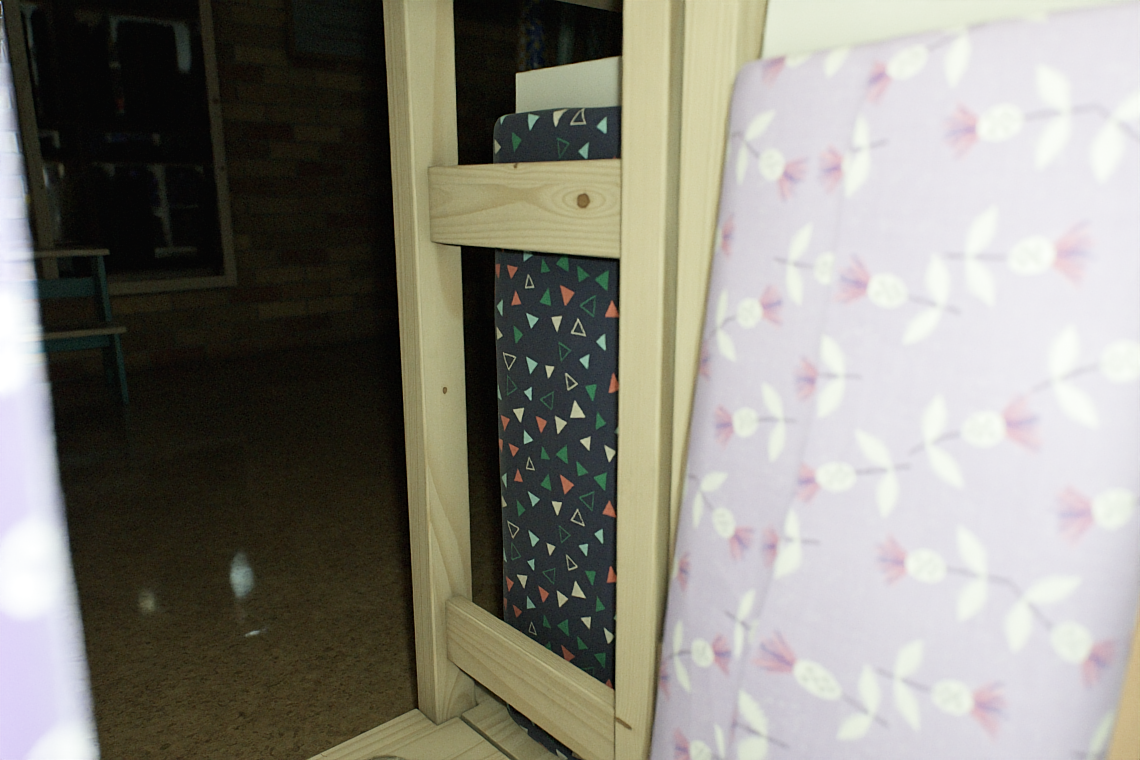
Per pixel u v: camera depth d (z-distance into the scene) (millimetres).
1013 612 288
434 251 680
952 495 301
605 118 561
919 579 310
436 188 657
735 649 373
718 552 381
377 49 3346
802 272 346
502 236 603
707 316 391
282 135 3164
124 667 1127
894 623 317
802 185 345
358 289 3486
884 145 315
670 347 492
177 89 2875
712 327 387
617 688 565
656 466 504
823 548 338
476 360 3137
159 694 1067
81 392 2657
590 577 651
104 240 2806
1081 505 274
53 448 2083
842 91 330
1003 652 290
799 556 346
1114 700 287
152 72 2815
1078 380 272
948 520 302
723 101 426
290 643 1186
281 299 3273
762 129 359
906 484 312
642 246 484
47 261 2701
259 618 1255
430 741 744
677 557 406
